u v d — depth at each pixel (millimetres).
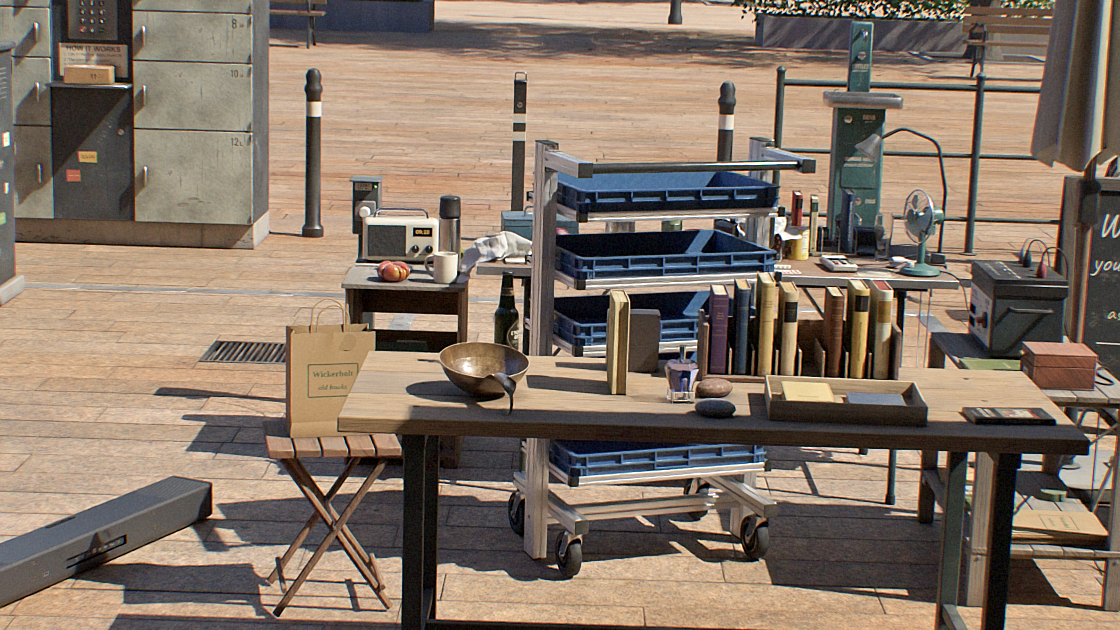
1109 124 6215
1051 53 6354
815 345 4733
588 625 4613
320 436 5155
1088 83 6250
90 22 10371
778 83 10991
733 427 4190
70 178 10509
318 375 5121
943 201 6359
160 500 5722
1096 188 6375
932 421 4294
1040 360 5309
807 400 4288
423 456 4253
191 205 10528
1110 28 6177
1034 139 6419
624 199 5338
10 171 9108
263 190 10881
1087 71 6245
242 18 10330
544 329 5494
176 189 10511
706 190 5421
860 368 4609
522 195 11033
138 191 10513
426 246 6782
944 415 4350
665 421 4223
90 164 10493
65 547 5322
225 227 10602
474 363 4480
